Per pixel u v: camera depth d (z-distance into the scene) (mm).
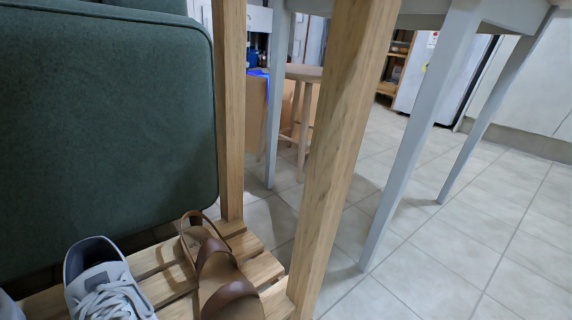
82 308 268
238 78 379
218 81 383
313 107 1443
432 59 426
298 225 309
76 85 367
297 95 1178
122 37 378
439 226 914
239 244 464
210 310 314
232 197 486
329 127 228
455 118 2006
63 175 408
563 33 1425
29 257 431
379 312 602
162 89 443
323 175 250
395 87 2377
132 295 290
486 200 1108
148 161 484
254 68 3878
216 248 360
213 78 511
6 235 397
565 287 733
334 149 230
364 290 650
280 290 391
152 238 731
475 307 642
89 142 409
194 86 480
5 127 343
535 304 671
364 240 812
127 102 416
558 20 1427
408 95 2139
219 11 328
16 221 397
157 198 534
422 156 1474
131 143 450
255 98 1178
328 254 327
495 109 821
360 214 930
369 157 1385
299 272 336
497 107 819
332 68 208
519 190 1221
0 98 328
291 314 369
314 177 262
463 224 939
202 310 320
